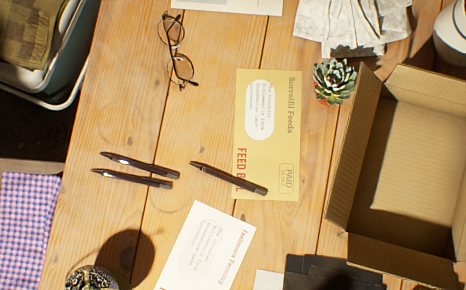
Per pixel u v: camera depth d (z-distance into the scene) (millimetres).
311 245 1355
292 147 1383
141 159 1380
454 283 1218
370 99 1288
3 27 1778
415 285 1344
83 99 1398
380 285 1338
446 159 1377
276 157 1379
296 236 1358
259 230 1359
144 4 1427
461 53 1309
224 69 1407
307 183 1373
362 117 1272
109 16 1423
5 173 1671
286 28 1421
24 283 1633
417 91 1319
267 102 1395
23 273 1636
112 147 1383
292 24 1422
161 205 1366
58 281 1344
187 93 1400
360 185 1369
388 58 1412
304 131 1389
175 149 1383
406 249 1274
